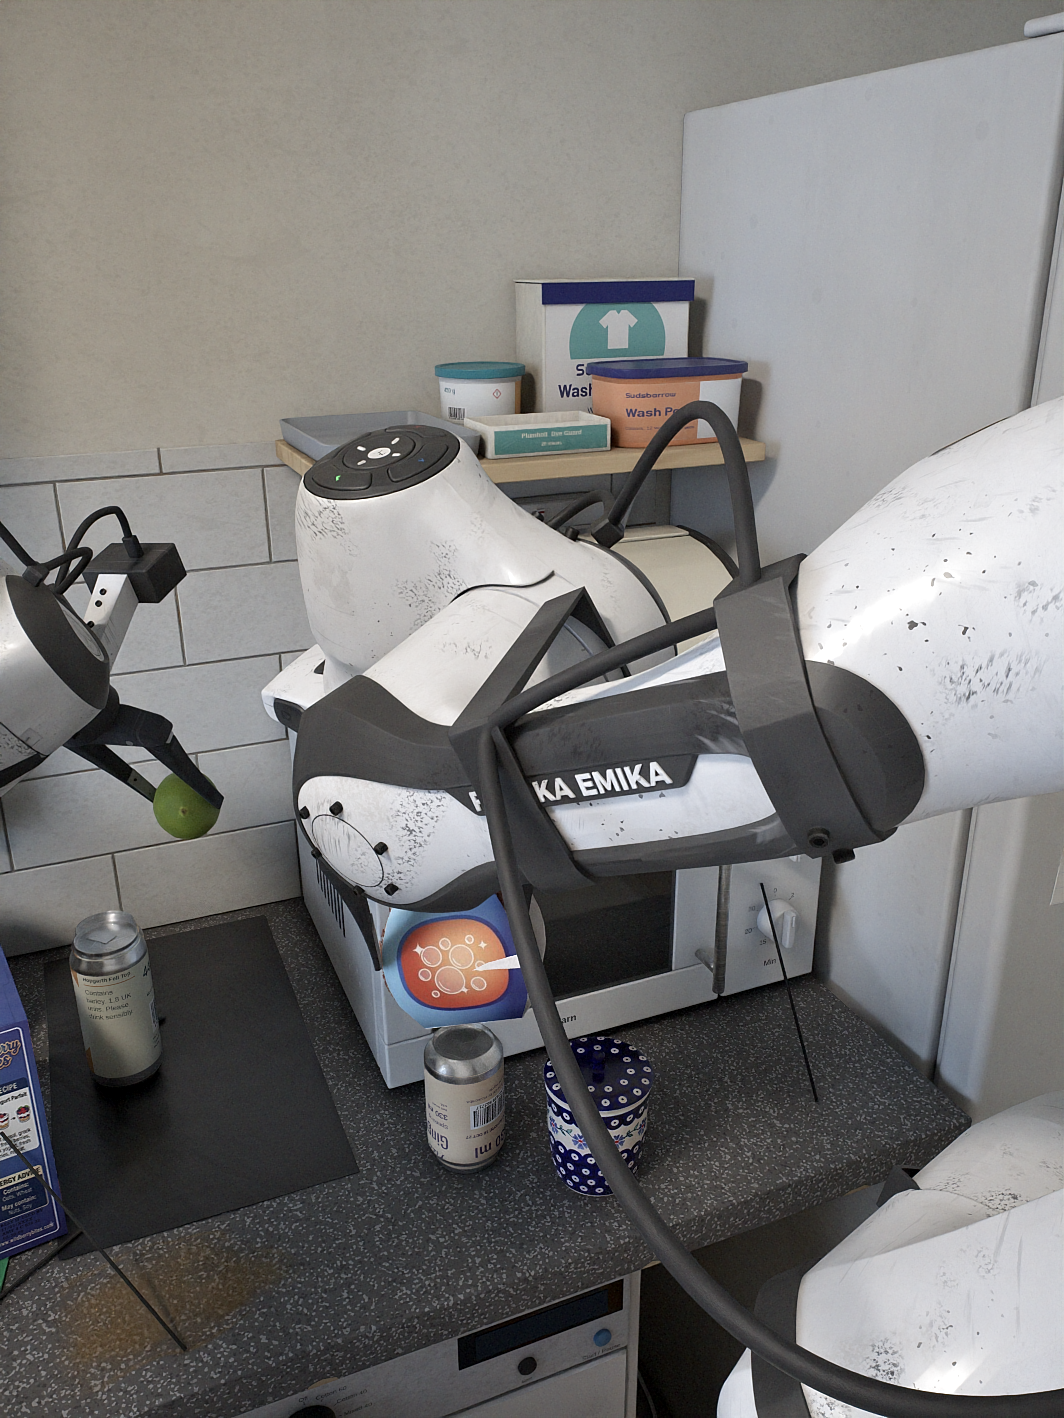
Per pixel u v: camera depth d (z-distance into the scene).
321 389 1.205
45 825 1.239
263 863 1.354
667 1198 0.943
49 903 1.270
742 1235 1.436
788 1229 1.327
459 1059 0.936
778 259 1.136
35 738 0.732
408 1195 0.948
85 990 1.021
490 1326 0.943
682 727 0.327
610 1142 0.285
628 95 1.228
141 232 1.093
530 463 1.066
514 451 1.080
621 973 1.118
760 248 1.160
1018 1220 0.389
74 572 0.845
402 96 1.142
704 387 1.130
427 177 1.176
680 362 1.177
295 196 1.135
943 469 0.320
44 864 1.253
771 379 1.176
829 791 0.311
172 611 1.216
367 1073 1.089
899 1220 0.445
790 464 1.167
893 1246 0.420
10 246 1.056
